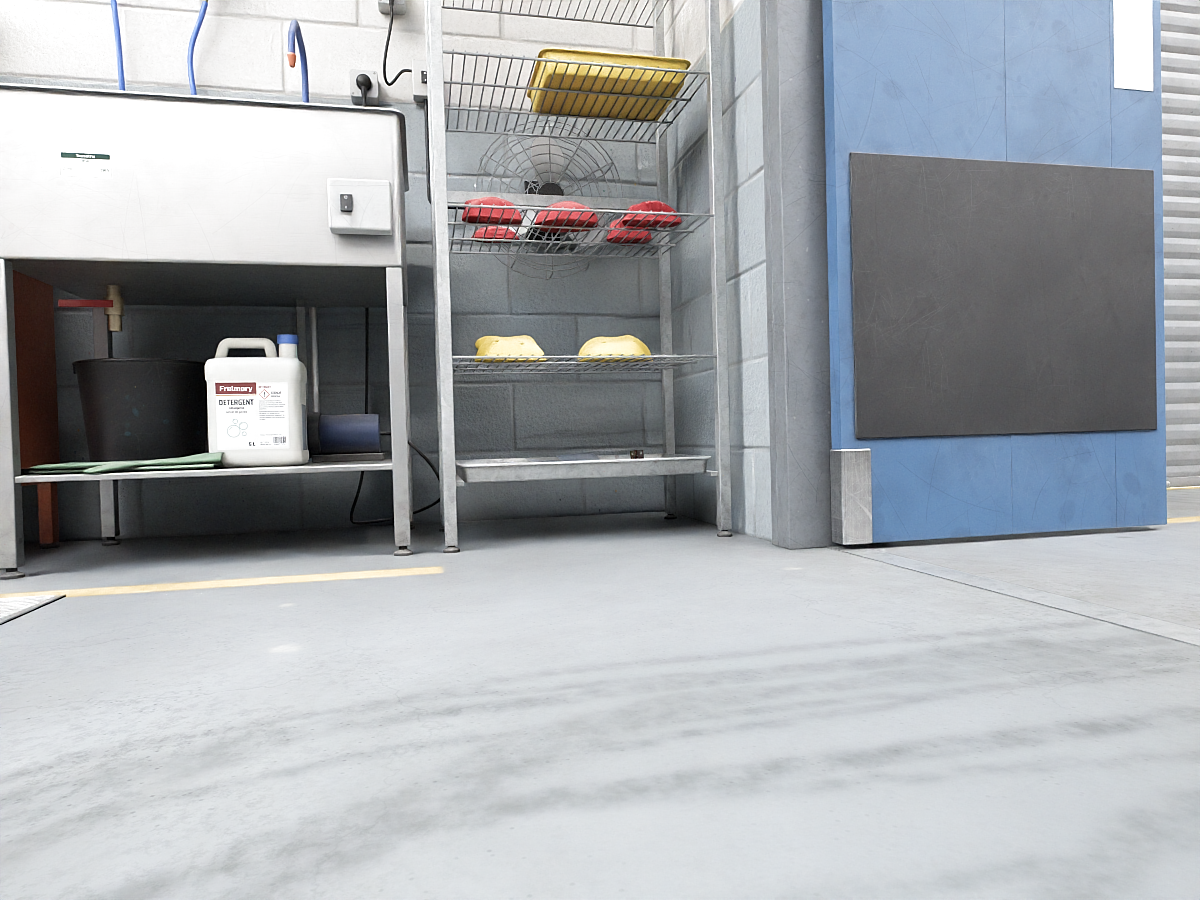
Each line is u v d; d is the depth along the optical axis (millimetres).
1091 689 700
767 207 1609
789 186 1551
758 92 1664
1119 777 526
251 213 1541
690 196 2094
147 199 1499
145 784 556
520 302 2284
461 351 2247
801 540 1566
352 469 1600
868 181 1522
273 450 1647
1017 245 1598
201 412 1823
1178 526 1750
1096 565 1303
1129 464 1675
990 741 591
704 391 2036
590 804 508
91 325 2033
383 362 2199
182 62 2073
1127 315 1660
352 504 2185
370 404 2195
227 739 636
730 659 822
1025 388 1607
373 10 2180
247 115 1537
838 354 1523
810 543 1571
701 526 1988
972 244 1575
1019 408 1604
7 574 1459
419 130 2213
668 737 616
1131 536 1618
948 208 1562
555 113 1972
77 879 435
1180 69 2760
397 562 1535
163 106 1503
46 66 2002
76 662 878
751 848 449
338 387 2173
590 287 2330
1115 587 1127
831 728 625
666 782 537
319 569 1475
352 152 1583
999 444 1603
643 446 2377
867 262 1524
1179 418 2732
